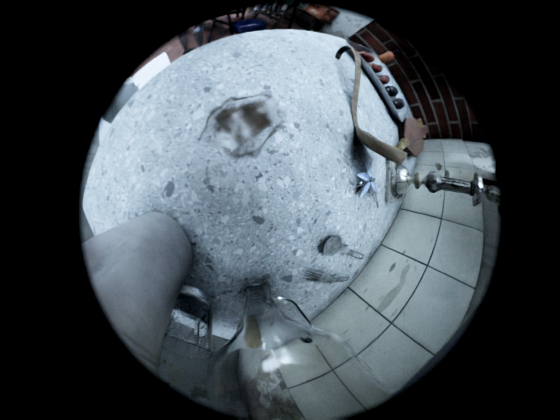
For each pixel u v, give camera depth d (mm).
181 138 85
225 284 141
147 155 68
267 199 141
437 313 61
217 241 127
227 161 114
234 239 135
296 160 143
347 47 74
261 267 156
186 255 96
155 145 71
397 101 179
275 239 155
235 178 122
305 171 151
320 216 174
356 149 177
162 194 90
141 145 59
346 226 201
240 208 131
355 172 185
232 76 81
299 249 173
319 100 133
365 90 161
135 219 52
